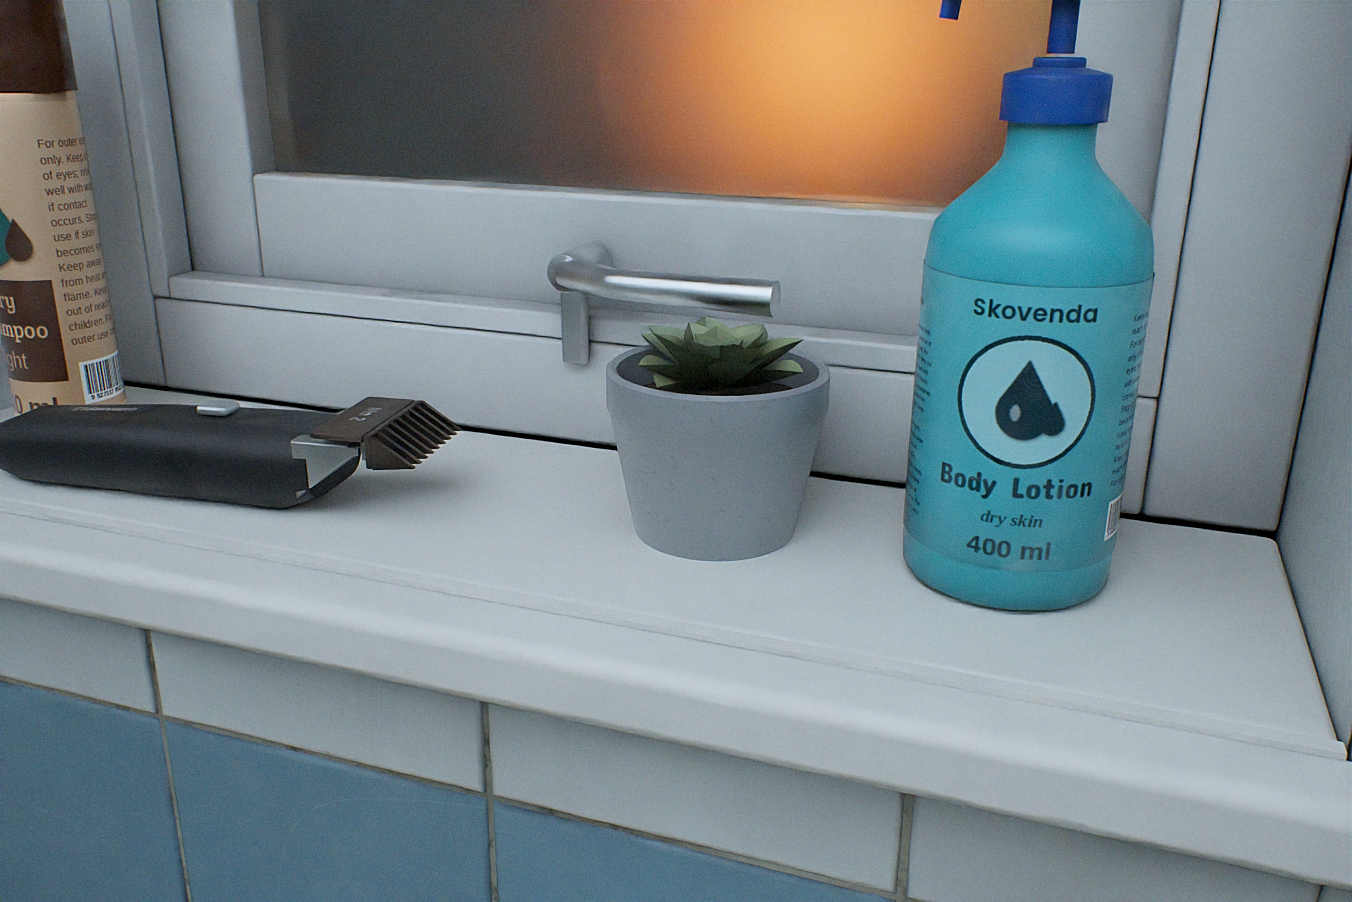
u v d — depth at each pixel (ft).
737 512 1.359
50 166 1.683
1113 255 1.144
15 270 1.707
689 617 1.257
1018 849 1.179
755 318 1.711
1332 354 1.316
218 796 1.574
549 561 1.389
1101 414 1.196
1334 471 1.231
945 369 1.229
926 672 1.153
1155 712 1.089
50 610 1.574
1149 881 1.140
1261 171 1.364
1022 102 1.166
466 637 1.219
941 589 1.300
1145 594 1.321
